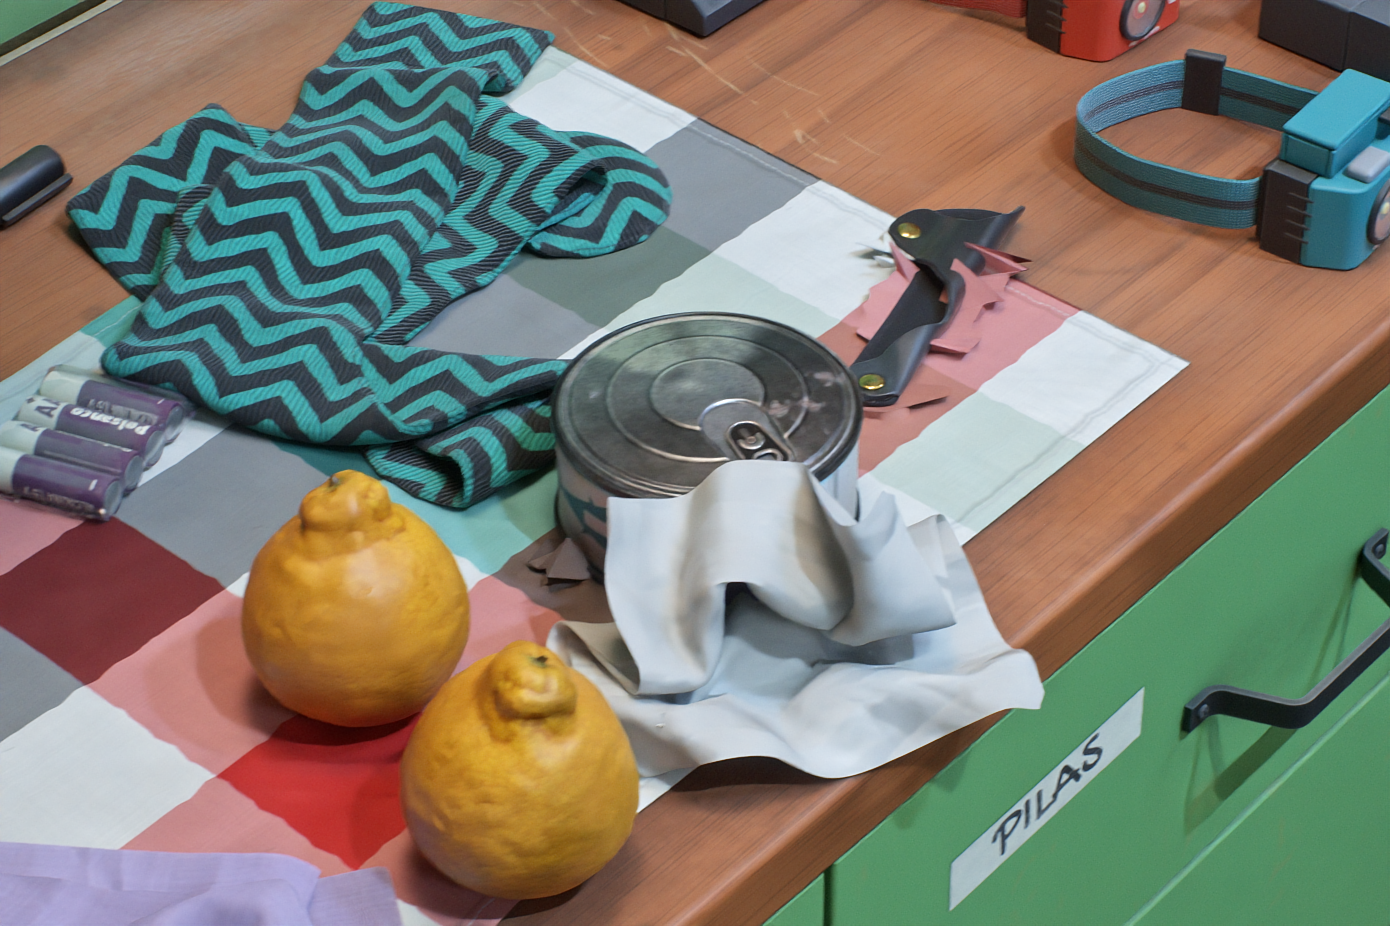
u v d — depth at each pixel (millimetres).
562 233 1272
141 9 1405
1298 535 1259
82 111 1347
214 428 1190
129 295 1253
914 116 1340
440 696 999
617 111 1342
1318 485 1254
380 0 1409
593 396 1125
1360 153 1248
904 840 1111
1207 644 1237
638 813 1046
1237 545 1219
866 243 1262
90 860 1028
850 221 1283
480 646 1102
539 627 1109
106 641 1105
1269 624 1274
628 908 1015
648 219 1277
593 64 1371
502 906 1014
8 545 1142
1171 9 1385
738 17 1397
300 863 1021
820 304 1244
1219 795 1309
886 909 1122
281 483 1166
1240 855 1354
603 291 1251
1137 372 1212
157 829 1040
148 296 1245
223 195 1254
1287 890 1413
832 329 1232
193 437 1186
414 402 1180
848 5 1404
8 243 1278
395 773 1058
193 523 1150
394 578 1037
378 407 1169
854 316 1236
